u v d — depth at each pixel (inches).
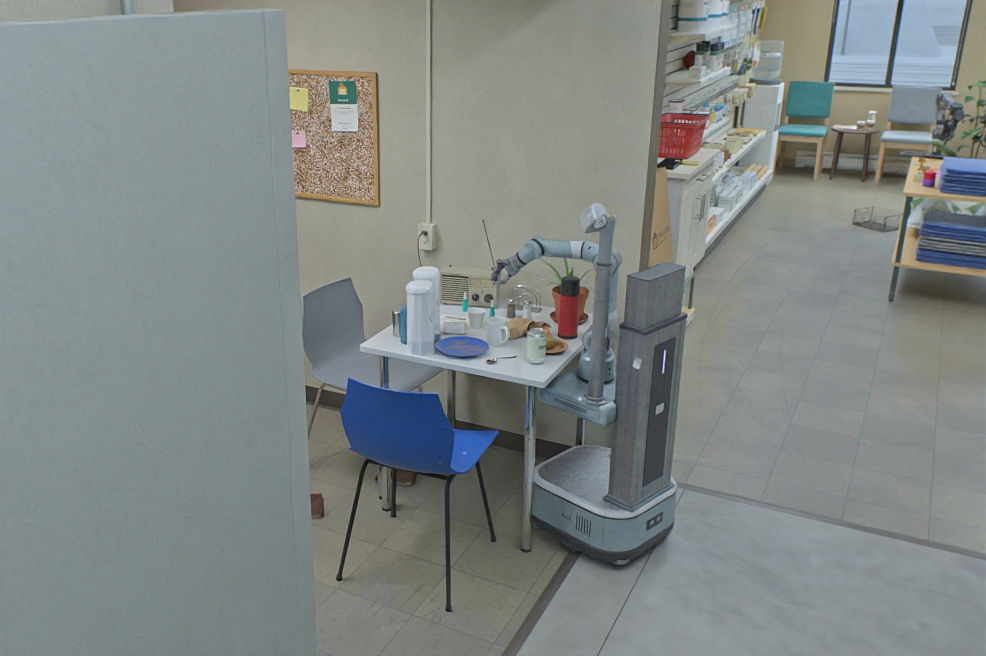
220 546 44.15
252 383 43.21
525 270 158.71
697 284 259.14
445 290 158.58
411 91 158.80
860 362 207.10
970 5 355.19
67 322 35.71
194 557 43.14
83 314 36.12
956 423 179.19
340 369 163.06
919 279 259.81
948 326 226.36
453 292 158.29
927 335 221.20
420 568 138.77
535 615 128.27
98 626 40.11
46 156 33.61
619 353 129.29
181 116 37.23
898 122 376.82
